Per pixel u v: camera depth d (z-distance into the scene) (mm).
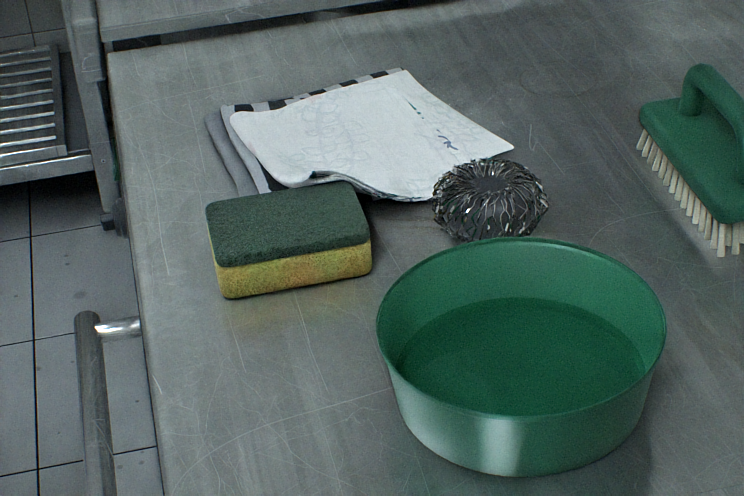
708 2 1130
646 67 1046
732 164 858
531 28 1110
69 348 2185
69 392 2097
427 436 712
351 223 839
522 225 851
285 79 1063
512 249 788
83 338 1104
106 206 2422
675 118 908
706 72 872
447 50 1087
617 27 1103
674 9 1123
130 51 1117
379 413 745
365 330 805
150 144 994
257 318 820
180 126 1013
